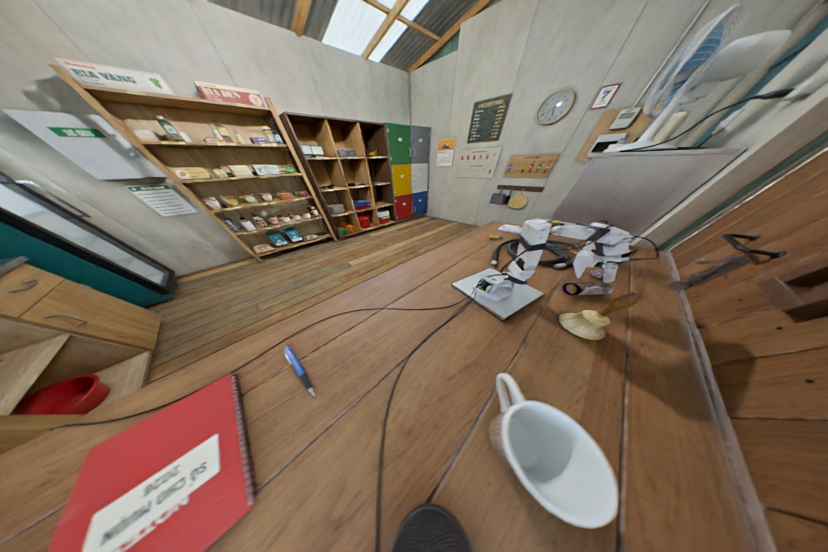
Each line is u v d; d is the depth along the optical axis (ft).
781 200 1.329
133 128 4.554
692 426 0.776
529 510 0.605
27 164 3.991
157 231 5.797
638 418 0.805
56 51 3.594
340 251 8.277
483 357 1.075
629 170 2.085
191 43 4.453
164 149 5.021
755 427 0.703
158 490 0.644
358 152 7.705
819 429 0.592
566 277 1.755
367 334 1.246
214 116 5.268
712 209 1.767
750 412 0.741
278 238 7.658
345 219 10.166
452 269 1.949
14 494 0.672
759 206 1.462
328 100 6.798
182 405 0.878
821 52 1.712
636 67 4.588
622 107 5.069
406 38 6.601
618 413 0.824
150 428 0.804
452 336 1.210
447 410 0.853
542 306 1.425
